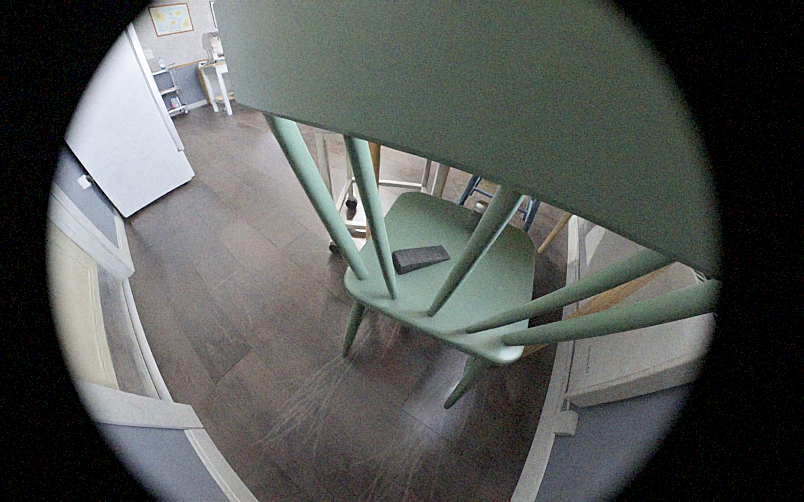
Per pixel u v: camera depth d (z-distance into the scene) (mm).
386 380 687
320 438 550
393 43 53
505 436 560
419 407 631
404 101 64
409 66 56
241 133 2153
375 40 55
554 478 374
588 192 53
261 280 915
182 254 974
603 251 632
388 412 618
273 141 1951
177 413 455
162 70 2385
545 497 352
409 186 1115
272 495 423
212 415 542
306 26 61
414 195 611
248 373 655
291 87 85
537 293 942
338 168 1589
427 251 453
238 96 128
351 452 531
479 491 456
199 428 495
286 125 142
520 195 78
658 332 283
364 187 135
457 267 162
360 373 698
